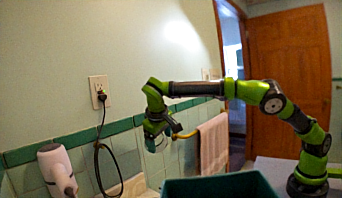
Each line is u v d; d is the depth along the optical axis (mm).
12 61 322
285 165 662
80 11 454
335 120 1444
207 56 1055
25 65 350
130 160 614
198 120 967
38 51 374
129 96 618
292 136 1654
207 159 863
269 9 1776
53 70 411
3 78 308
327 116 1307
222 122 1008
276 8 1709
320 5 1130
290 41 1491
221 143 1020
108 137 546
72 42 447
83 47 476
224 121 1032
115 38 561
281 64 1634
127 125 600
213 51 1122
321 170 390
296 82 1539
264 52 1768
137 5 624
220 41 1176
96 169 476
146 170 675
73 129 461
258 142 2026
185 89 398
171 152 793
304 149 454
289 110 355
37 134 379
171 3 783
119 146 579
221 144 1021
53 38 402
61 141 422
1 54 298
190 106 894
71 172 370
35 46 366
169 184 302
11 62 320
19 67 338
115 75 571
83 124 486
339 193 377
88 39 486
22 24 329
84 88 487
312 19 1242
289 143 1690
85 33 476
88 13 476
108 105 548
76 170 456
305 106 1493
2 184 241
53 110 416
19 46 332
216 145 965
